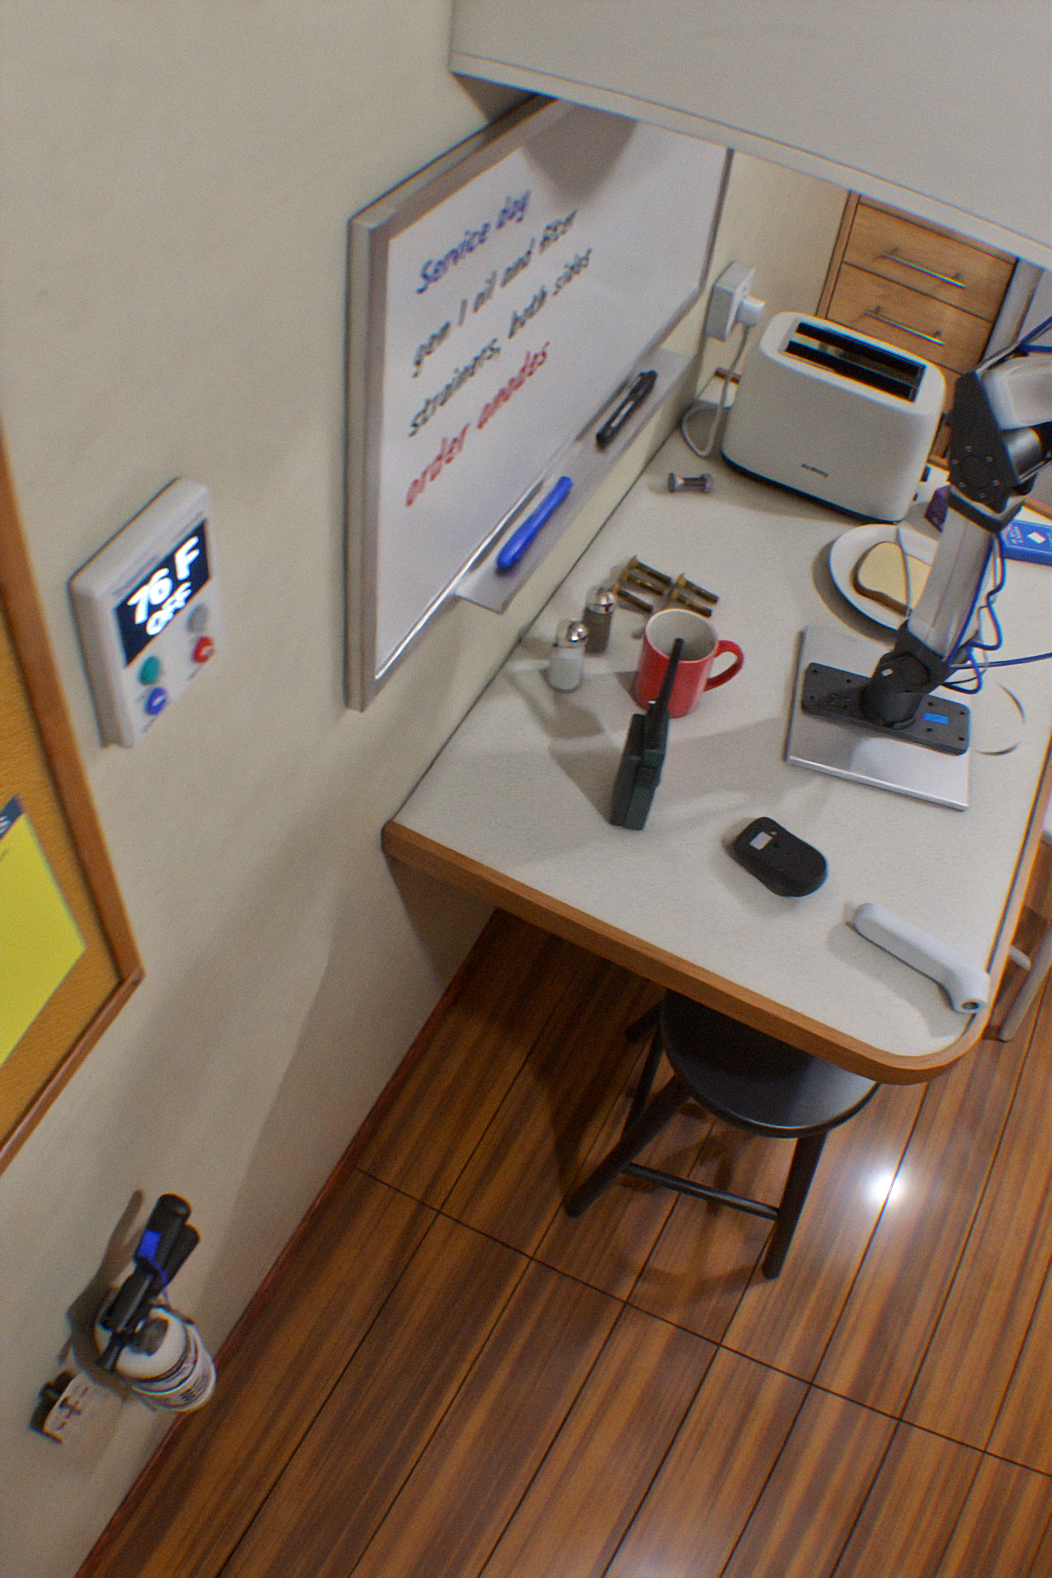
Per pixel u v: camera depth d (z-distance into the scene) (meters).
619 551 1.547
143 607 0.630
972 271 2.244
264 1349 1.631
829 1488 1.566
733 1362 1.677
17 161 0.422
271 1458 1.537
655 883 1.267
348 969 1.374
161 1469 1.505
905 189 0.621
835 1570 1.490
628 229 1.103
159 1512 1.469
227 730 0.844
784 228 1.824
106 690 0.649
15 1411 0.956
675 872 1.277
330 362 0.744
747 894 1.269
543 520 1.165
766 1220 1.813
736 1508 1.544
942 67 0.556
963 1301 1.747
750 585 1.534
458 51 0.675
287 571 0.823
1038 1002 2.074
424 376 0.849
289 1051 1.296
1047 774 1.392
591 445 1.251
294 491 0.781
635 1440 1.599
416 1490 1.531
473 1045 1.947
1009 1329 1.720
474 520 1.081
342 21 0.565
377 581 0.927
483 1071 1.923
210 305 0.598
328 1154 1.667
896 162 0.611
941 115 0.577
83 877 0.709
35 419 0.515
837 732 1.391
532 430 1.116
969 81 0.554
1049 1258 1.793
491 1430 1.593
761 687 1.436
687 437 1.689
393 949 1.520
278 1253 1.643
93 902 0.731
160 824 0.808
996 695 1.469
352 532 0.872
